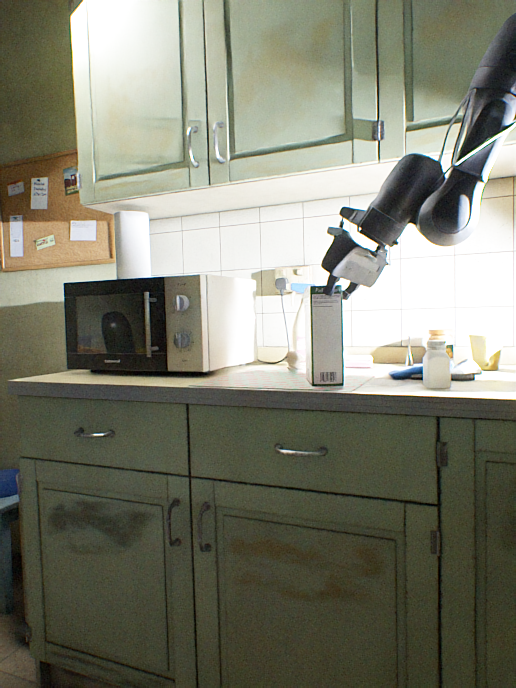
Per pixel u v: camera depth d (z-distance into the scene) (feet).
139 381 4.146
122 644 4.169
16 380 4.459
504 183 4.578
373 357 5.100
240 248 5.653
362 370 4.428
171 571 3.919
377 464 3.231
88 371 5.073
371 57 3.968
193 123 4.623
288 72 4.247
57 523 4.370
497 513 2.975
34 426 4.395
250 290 5.159
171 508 3.771
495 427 2.945
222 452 3.673
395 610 3.252
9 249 7.032
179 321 4.331
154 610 4.016
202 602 3.824
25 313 7.030
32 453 4.426
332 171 4.234
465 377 3.631
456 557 3.076
